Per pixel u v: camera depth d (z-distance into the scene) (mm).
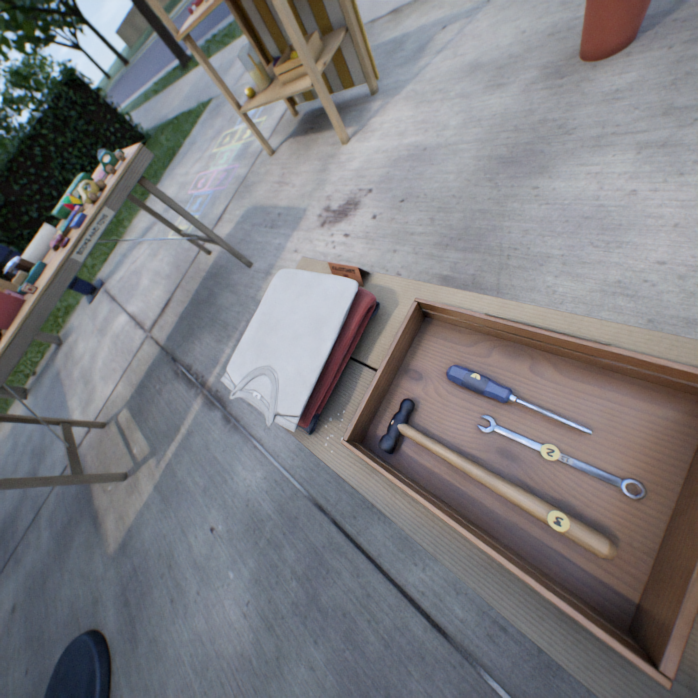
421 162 1309
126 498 1525
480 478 371
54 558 1672
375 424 501
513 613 338
